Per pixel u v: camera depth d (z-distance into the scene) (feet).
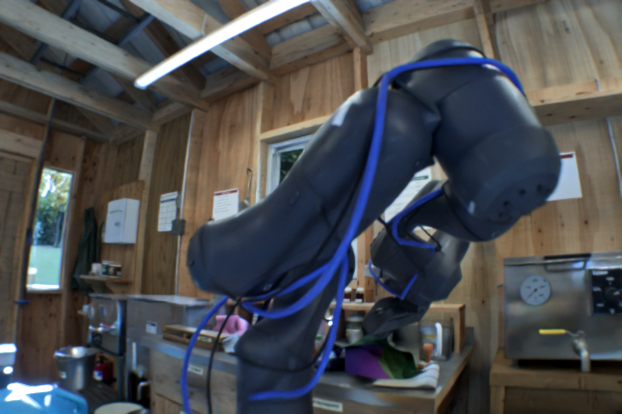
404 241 1.904
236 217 1.430
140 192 8.143
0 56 5.387
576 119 3.487
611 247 3.160
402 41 5.380
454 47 1.075
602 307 2.239
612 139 3.273
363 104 0.963
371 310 2.416
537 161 0.800
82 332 8.845
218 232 1.394
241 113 7.116
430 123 0.991
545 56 4.119
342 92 5.836
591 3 3.841
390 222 1.923
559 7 4.072
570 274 2.504
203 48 5.202
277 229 1.268
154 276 7.817
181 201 7.133
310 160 1.100
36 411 3.166
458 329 3.545
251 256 1.335
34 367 7.519
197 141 7.560
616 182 3.222
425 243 2.029
